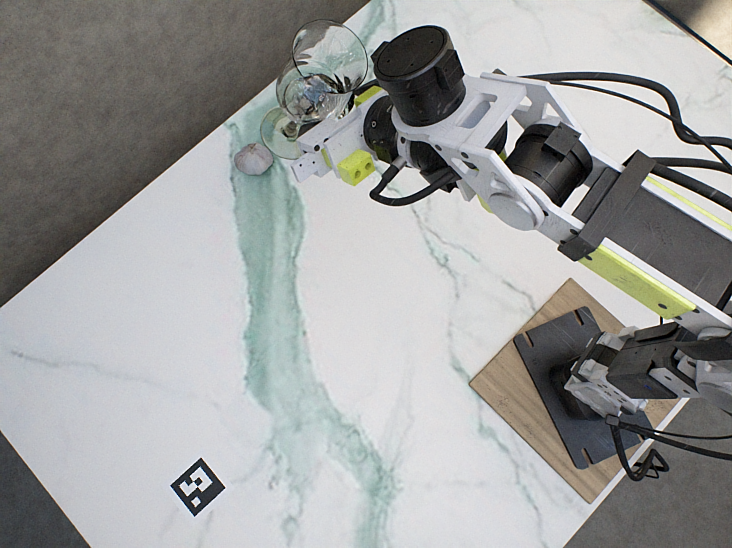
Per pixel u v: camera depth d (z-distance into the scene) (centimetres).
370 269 86.8
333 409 81.4
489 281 86.2
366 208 89.4
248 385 82.3
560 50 96.8
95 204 114.6
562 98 94.4
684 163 42.0
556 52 96.7
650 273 37.9
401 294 85.7
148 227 88.7
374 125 51.2
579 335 81.9
